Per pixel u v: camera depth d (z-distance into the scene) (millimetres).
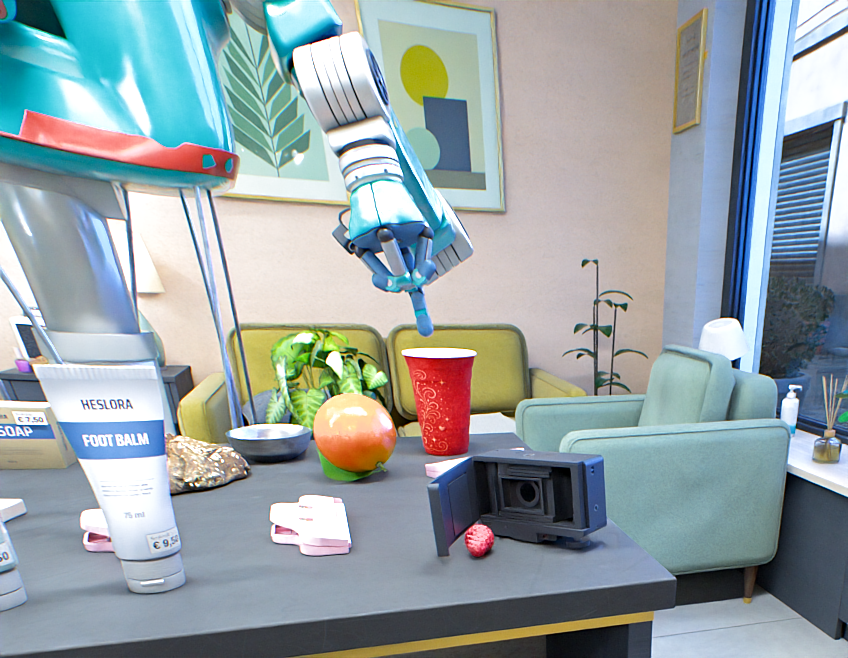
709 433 2139
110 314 1022
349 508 663
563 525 559
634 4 3075
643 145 3264
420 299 861
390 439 742
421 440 936
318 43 759
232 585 499
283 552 558
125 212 1028
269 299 3071
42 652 415
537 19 2996
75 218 979
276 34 961
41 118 895
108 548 552
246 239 2976
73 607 465
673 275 3409
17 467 764
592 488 550
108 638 427
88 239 991
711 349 2801
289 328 2941
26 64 899
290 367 1973
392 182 784
